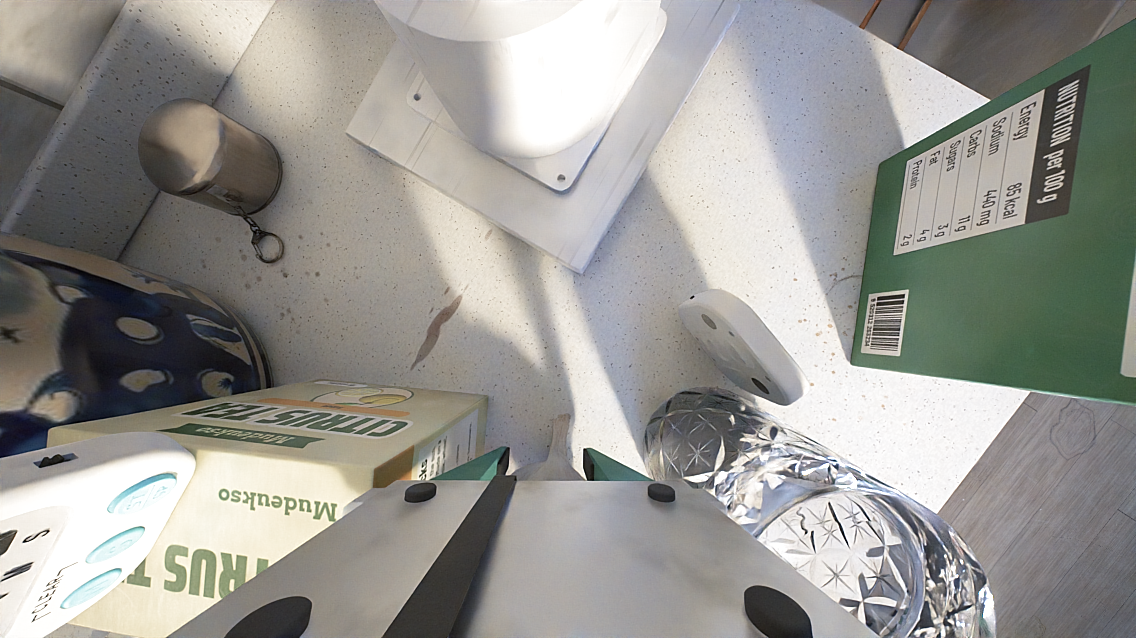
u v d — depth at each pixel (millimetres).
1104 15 192
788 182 173
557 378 183
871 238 166
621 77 156
